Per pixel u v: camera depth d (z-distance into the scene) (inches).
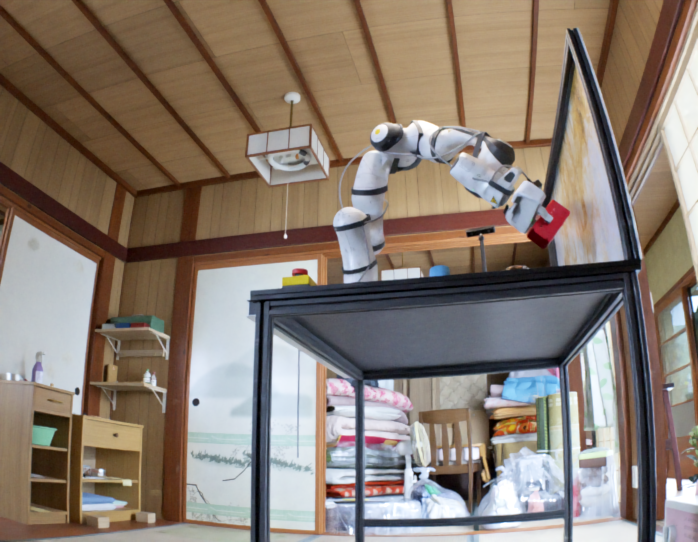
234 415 129.13
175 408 132.57
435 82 112.12
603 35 92.68
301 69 108.80
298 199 143.79
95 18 89.60
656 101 74.50
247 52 103.22
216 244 144.67
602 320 51.98
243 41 100.02
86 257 136.12
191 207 151.70
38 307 116.12
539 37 95.91
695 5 53.09
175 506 123.75
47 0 83.14
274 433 125.19
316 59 105.78
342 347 67.14
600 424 113.00
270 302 48.14
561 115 62.99
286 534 113.25
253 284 139.57
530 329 59.21
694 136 65.05
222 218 148.00
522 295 42.69
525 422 175.84
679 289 166.04
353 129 130.22
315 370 127.93
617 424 109.52
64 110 117.38
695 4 52.93
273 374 130.19
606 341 119.67
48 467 100.87
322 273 137.16
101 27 91.74
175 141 133.81
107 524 99.36
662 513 87.20
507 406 180.44
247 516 119.75
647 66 73.62
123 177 150.40
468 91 114.50
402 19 94.26
